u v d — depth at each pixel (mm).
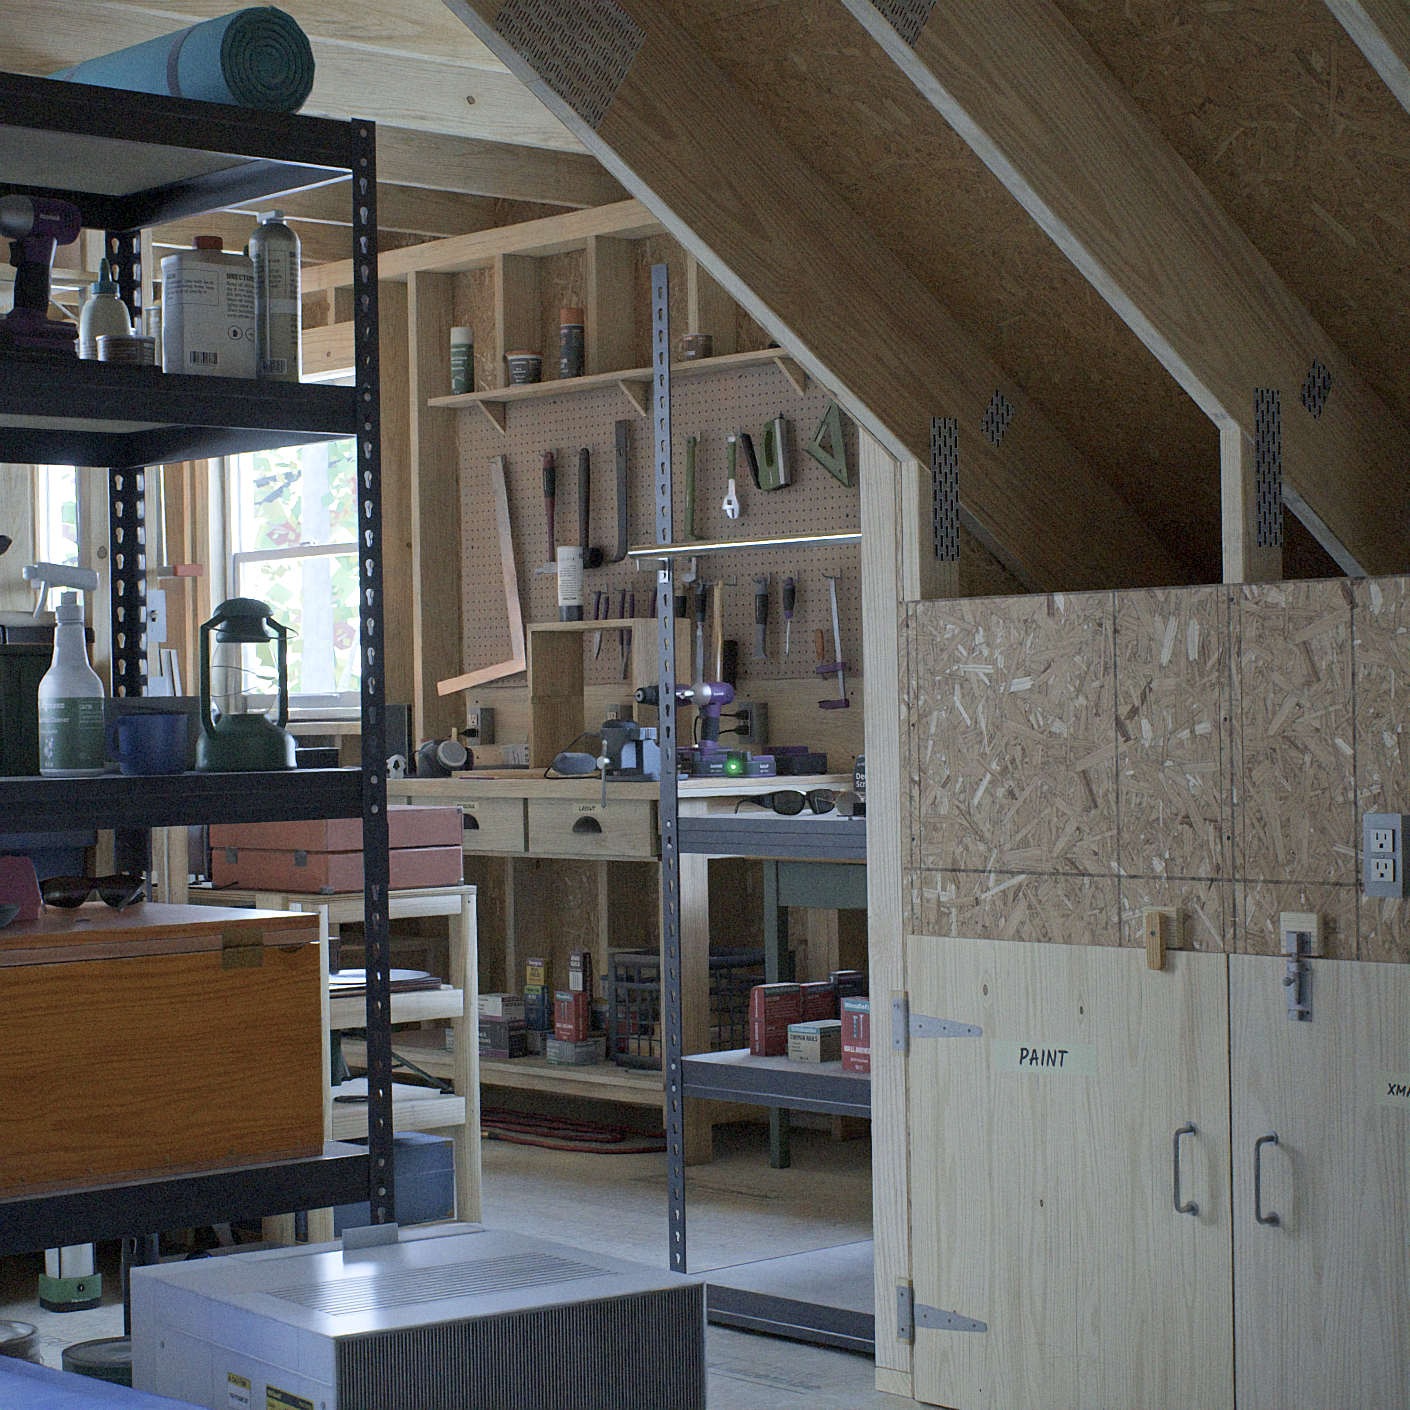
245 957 3764
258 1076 3776
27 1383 3029
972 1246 4442
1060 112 3847
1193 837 4149
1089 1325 4276
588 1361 3015
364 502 3858
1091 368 4570
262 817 3747
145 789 3633
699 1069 5122
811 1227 6112
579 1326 3012
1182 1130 4118
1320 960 3974
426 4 6215
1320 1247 3978
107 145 3912
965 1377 4455
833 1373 4762
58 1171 3580
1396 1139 3888
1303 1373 4000
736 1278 5157
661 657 5179
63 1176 3584
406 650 8944
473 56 6297
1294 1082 4007
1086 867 4292
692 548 5010
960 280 4506
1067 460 4778
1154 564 4923
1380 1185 3907
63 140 3872
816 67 4182
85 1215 3568
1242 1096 4071
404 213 8447
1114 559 4854
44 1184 3568
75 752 3643
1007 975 4385
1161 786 4190
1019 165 3791
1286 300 4169
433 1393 2911
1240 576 4098
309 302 9344
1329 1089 3965
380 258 8847
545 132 7219
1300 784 4014
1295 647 4018
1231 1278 4088
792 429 7531
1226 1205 4093
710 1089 5102
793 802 5132
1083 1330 4284
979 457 4637
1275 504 4142
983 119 3747
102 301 3998
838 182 4410
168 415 3662
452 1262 3219
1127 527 4877
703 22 4198
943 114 3746
